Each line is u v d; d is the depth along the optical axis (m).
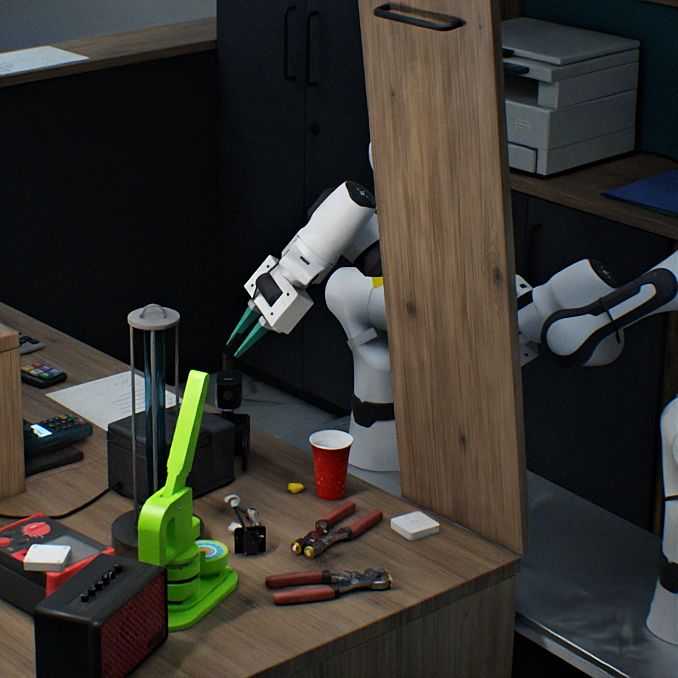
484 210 3.073
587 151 4.947
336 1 5.265
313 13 5.322
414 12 3.048
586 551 3.534
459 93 3.028
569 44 4.942
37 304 5.514
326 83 5.363
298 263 3.378
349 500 3.490
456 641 3.223
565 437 4.911
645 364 4.655
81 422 3.711
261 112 5.609
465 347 3.222
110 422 3.818
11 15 7.420
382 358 3.818
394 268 3.300
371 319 3.795
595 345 3.275
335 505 3.471
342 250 3.426
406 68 3.107
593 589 3.397
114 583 2.918
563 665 3.746
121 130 5.563
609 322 3.256
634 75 5.009
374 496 3.506
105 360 4.131
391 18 3.040
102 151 5.536
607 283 3.356
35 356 4.151
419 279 3.257
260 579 3.206
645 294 3.236
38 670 2.873
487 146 3.018
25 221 5.419
